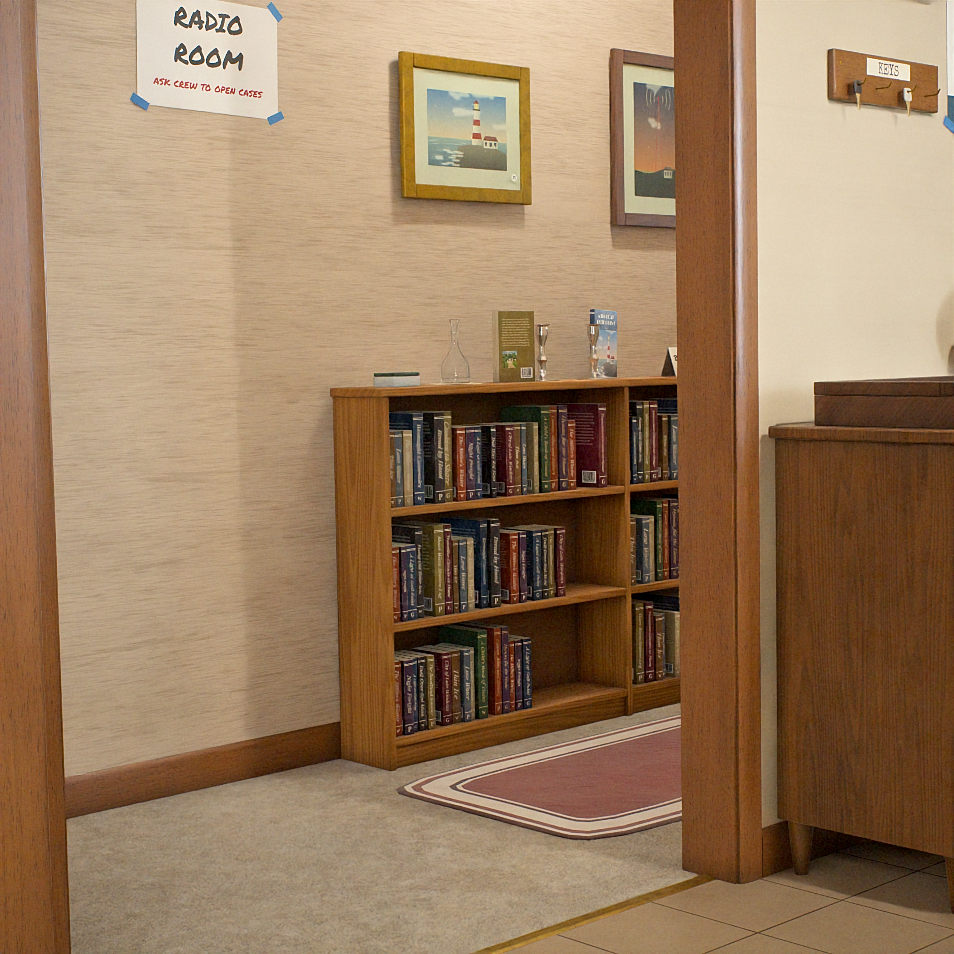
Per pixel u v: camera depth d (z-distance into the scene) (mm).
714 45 2991
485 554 4145
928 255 3409
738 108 2979
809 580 3040
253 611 3902
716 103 2996
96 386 3608
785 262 3101
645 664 4550
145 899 3054
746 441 3028
